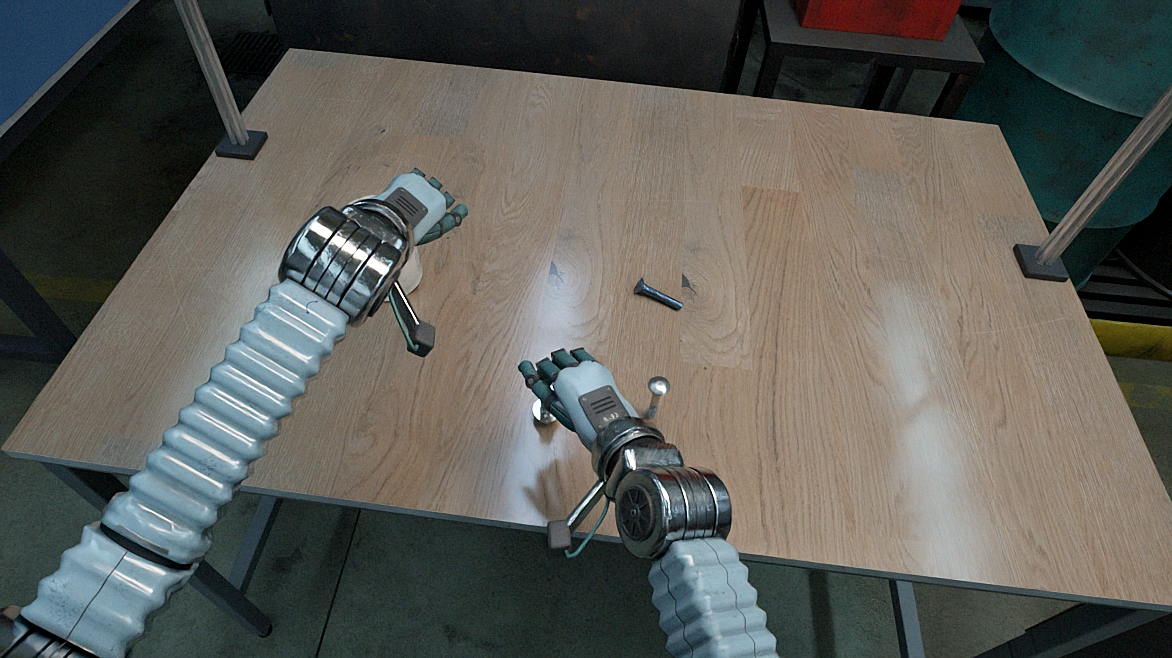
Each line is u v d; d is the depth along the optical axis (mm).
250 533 1281
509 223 975
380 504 705
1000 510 729
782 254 961
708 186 1047
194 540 416
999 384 835
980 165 1114
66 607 378
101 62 2629
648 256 946
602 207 1005
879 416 798
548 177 1043
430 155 1064
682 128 1138
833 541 700
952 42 1405
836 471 751
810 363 842
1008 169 1111
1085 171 1515
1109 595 675
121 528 400
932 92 2752
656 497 488
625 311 882
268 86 1163
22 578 1411
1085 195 873
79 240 2028
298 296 461
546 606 1429
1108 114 1414
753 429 780
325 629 1385
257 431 435
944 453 771
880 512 722
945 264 963
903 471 754
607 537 699
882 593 1476
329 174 1025
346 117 1117
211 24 2837
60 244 2014
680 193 1033
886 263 959
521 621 1408
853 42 1384
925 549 698
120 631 383
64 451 723
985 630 1434
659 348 847
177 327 834
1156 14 1263
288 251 458
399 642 1372
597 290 902
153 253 909
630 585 1465
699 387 813
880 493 736
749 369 833
